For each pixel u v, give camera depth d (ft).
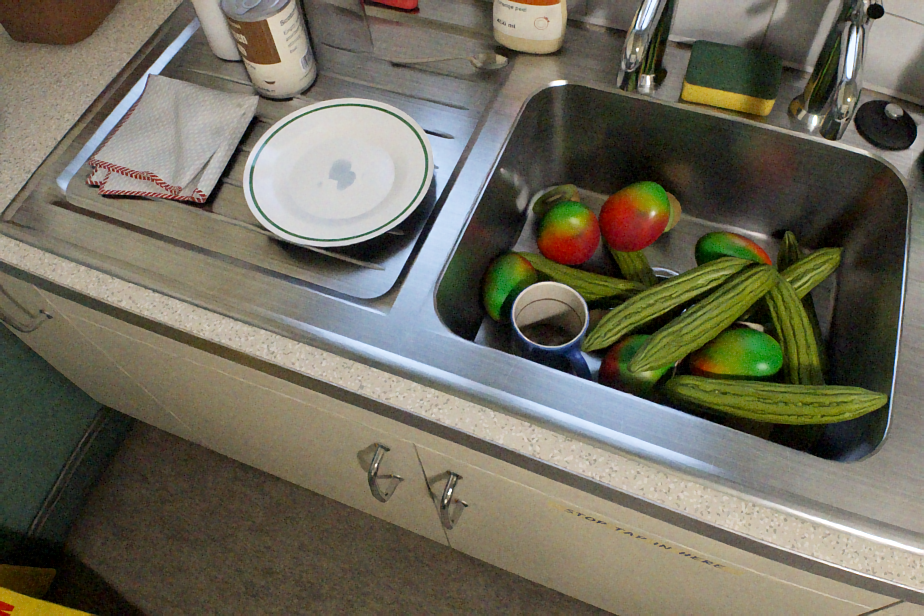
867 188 2.423
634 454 1.847
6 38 2.949
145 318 2.167
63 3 2.679
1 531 4.171
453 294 2.325
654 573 2.769
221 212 2.370
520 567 3.807
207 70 2.725
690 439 1.864
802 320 2.268
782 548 1.720
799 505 1.756
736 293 2.282
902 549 1.684
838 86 1.877
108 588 4.586
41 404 4.288
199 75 2.725
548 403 1.936
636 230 2.511
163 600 4.539
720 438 1.862
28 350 4.066
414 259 2.206
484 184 2.351
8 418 4.040
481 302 2.672
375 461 2.695
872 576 1.665
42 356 4.125
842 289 2.612
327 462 3.426
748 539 1.749
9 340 3.900
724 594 2.643
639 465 1.844
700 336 2.242
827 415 1.977
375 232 2.208
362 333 2.079
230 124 2.480
